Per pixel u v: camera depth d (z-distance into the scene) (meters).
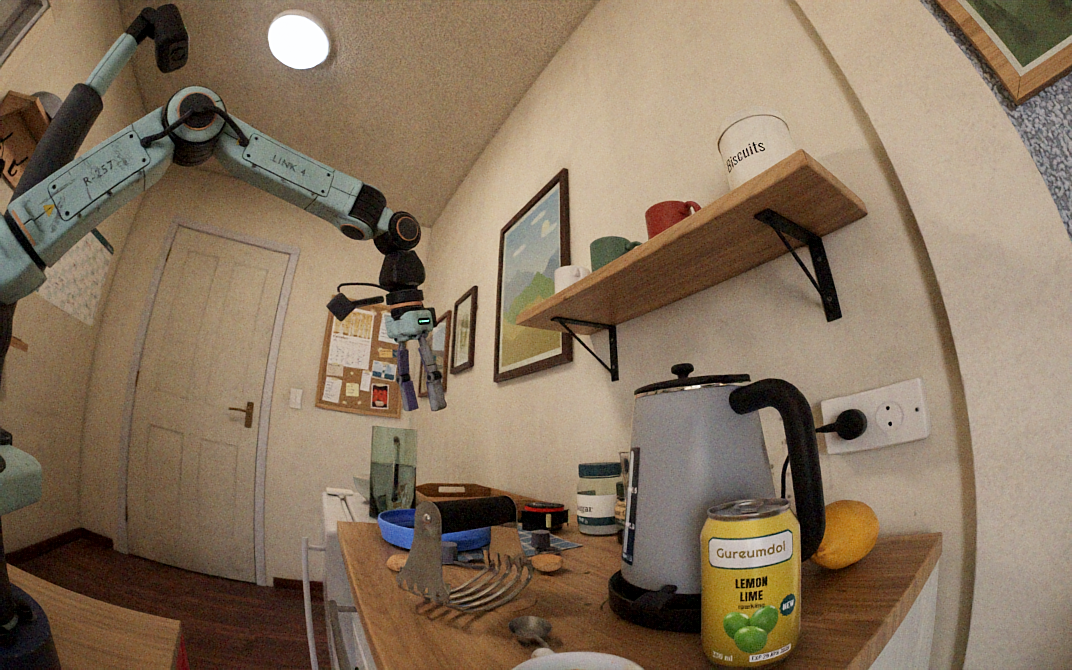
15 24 0.383
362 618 0.235
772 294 0.581
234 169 0.332
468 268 1.886
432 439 1.848
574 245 1.117
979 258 0.316
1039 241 0.254
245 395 1.789
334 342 2.206
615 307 0.770
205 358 1.723
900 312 0.406
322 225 2.440
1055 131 0.248
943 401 0.329
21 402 0.601
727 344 0.630
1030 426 0.220
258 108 1.691
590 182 1.122
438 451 1.735
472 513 0.327
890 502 0.340
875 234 0.457
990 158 0.314
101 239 1.318
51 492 0.658
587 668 0.136
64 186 0.167
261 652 0.765
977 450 0.263
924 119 0.395
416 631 0.219
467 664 0.180
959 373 0.322
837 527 0.277
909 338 0.388
